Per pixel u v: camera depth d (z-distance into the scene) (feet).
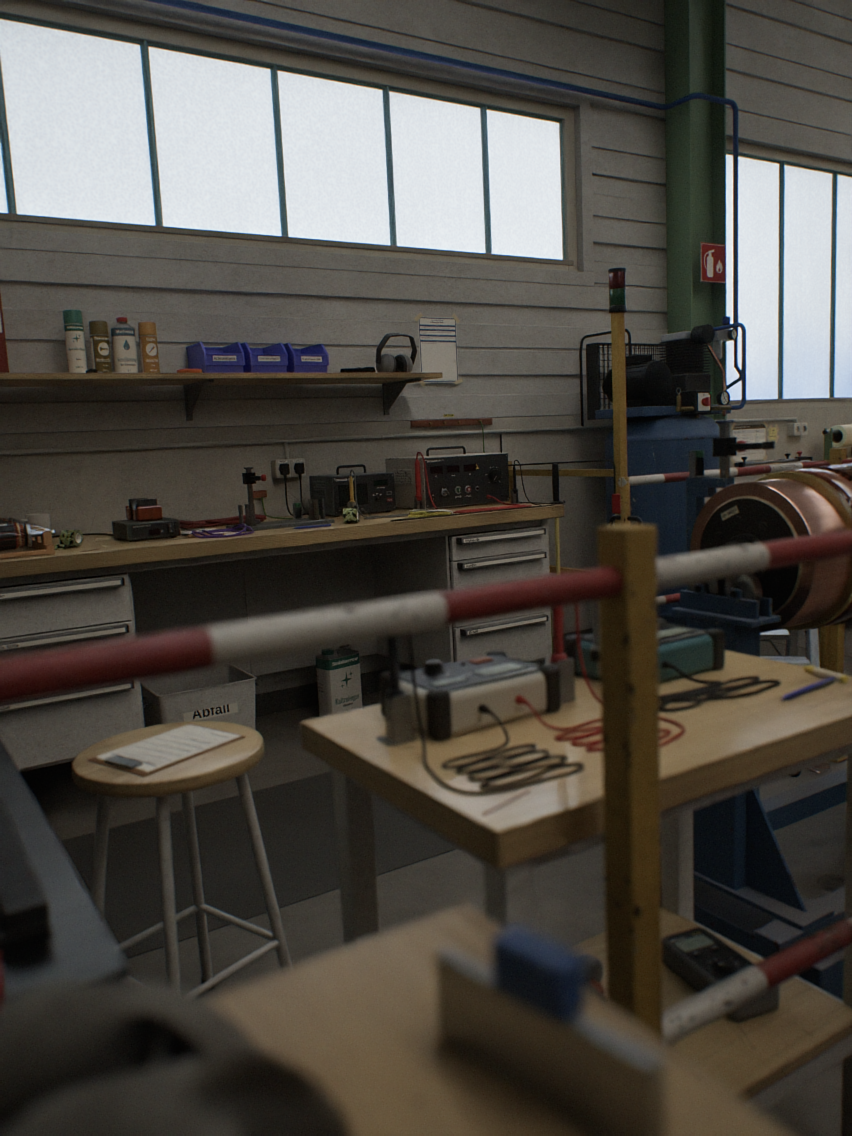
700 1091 1.308
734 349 16.117
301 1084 1.141
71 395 11.140
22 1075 1.123
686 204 15.672
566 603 2.654
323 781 10.189
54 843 3.038
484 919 1.803
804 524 5.918
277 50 12.204
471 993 1.380
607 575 2.719
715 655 4.642
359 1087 1.349
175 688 11.488
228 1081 1.107
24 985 2.226
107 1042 1.107
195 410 11.916
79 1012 1.131
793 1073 4.101
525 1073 1.318
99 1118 0.998
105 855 5.512
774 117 17.350
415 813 3.324
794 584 6.015
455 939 1.736
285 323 12.470
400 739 3.768
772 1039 4.206
